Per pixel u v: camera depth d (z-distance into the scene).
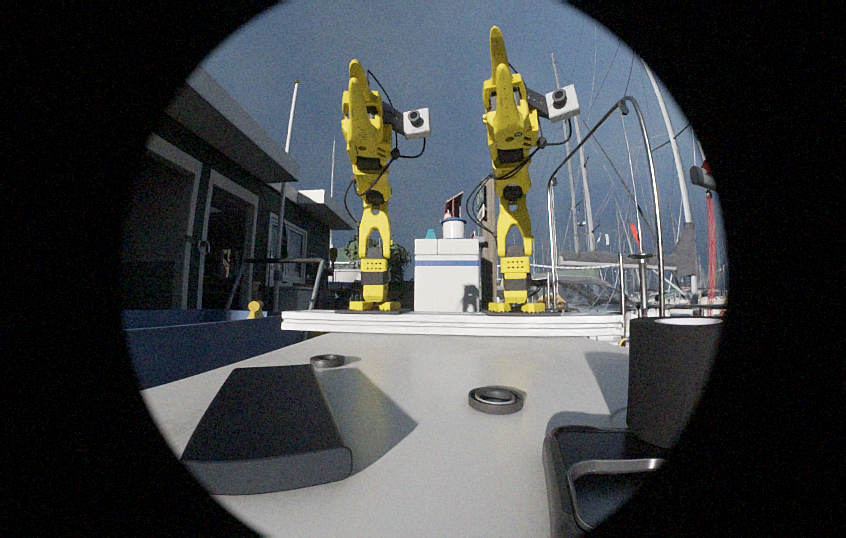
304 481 0.090
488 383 0.227
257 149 3.215
